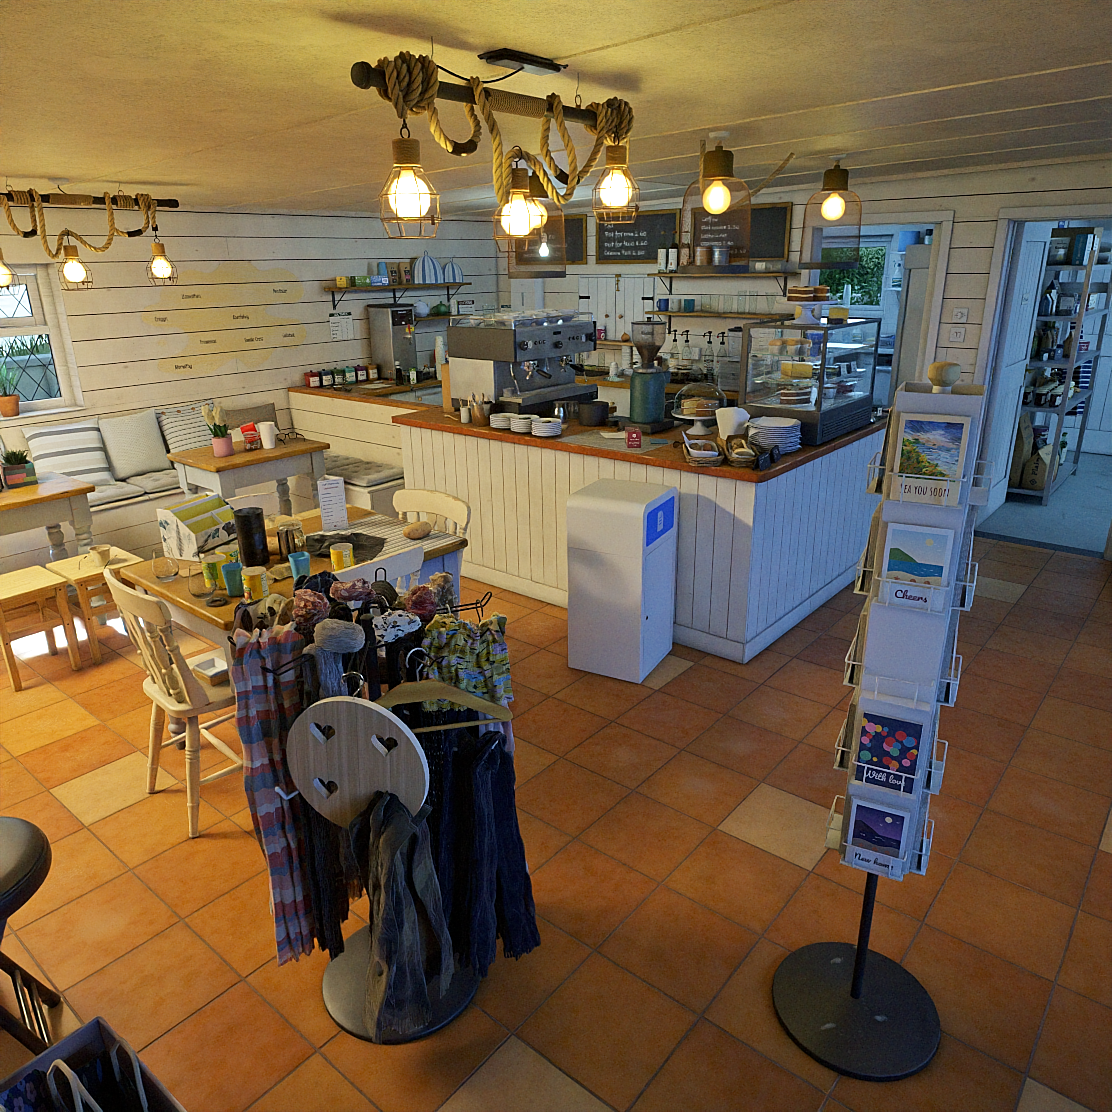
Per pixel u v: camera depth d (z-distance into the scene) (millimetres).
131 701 3590
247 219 5667
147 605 2458
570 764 3092
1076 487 6627
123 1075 1657
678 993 2118
